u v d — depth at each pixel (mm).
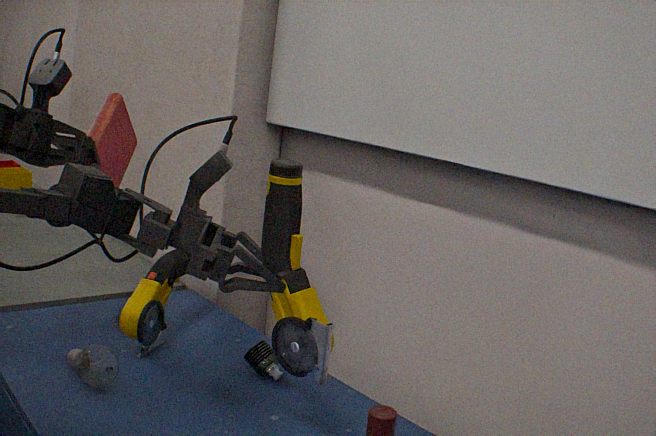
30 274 1206
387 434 754
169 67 1316
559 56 782
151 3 1375
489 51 854
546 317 865
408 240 1033
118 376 873
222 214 1189
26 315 1014
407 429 851
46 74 800
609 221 795
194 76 1242
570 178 781
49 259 1314
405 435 834
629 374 781
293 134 1223
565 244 840
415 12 940
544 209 860
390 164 1053
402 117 968
